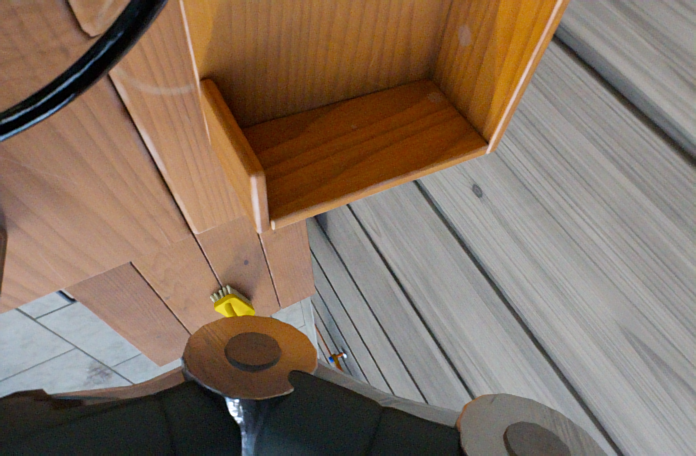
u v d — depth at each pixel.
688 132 0.297
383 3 0.233
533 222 0.476
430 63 0.284
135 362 2.281
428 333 0.894
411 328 1.000
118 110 0.218
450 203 0.615
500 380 0.706
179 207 0.308
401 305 0.995
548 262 0.481
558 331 0.517
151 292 1.015
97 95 0.207
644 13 0.291
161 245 0.308
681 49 0.280
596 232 0.404
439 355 0.890
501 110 0.249
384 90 0.280
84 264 0.287
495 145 0.269
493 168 0.498
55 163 0.223
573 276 0.455
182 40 0.206
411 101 0.278
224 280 1.123
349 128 0.260
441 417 0.052
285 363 0.053
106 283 0.918
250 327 0.057
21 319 1.634
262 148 0.244
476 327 0.704
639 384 0.436
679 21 0.275
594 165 0.376
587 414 0.524
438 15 0.257
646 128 0.315
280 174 0.236
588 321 0.463
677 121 0.301
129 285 0.958
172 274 1.001
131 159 0.243
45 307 1.646
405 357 1.144
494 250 0.566
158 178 0.262
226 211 0.312
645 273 0.375
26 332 1.702
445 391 0.972
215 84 0.222
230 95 0.231
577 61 0.344
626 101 0.324
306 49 0.232
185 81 0.222
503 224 0.526
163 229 0.297
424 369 1.041
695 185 0.301
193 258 0.992
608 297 0.424
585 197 0.398
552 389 0.567
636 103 0.321
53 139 0.213
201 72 0.214
